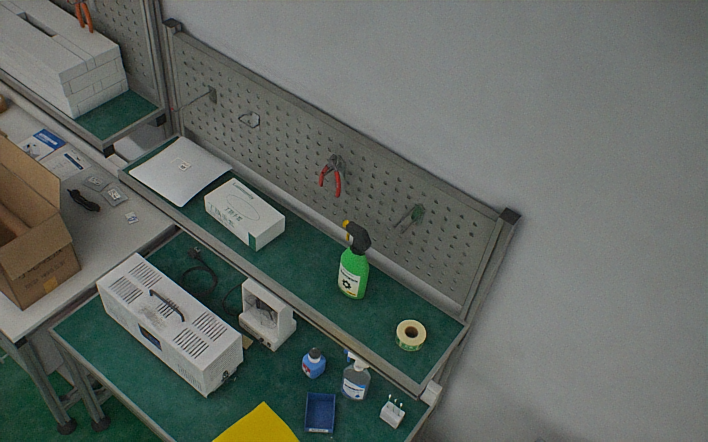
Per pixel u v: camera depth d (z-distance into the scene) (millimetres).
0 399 2733
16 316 2167
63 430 2651
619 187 1274
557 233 1443
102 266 2341
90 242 2410
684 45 1046
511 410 1957
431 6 1310
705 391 1434
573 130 1266
